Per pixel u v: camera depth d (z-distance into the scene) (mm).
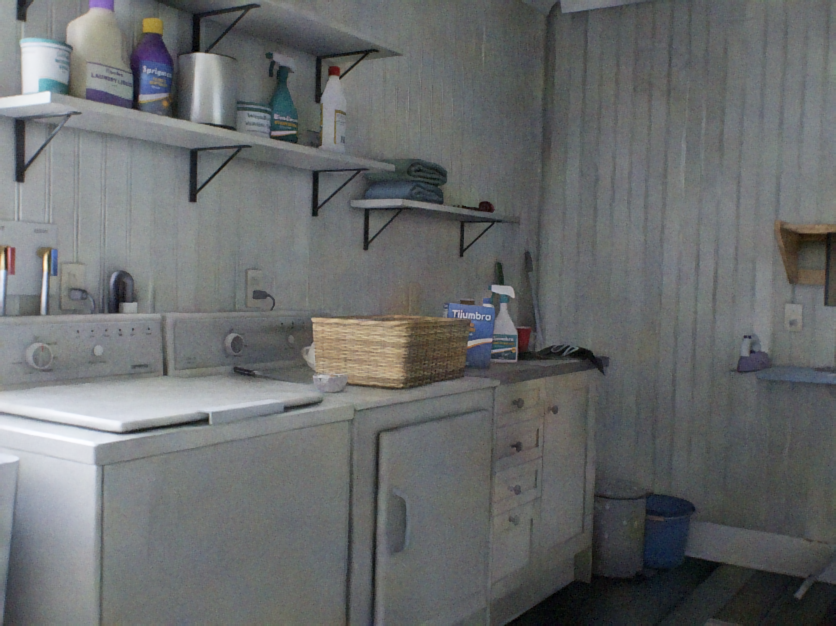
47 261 2178
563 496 3464
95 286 2345
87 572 1508
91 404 1754
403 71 3454
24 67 2019
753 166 3952
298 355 2833
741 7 3965
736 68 3982
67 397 1838
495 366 3090
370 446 2147
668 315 4163
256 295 2811
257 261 2840
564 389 3404
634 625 3262
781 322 3902
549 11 4448
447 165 3751
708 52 4045
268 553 1848
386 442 2148
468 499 2483
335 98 2762
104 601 1515
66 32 2238
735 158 3991
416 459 2254
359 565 2133
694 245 4094
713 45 4032
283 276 2945
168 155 2524
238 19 2491
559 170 4436
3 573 1515
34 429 1603
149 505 1584
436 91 3653
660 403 4191
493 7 4007
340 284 3195
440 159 3703
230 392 1991
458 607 2535
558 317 4454
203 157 2632
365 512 2143
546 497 3317
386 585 2170
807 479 3859
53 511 1553
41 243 2200
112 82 2173
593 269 4353
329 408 1991
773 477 3932
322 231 3098
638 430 4249
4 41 2104
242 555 1785
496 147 4092
